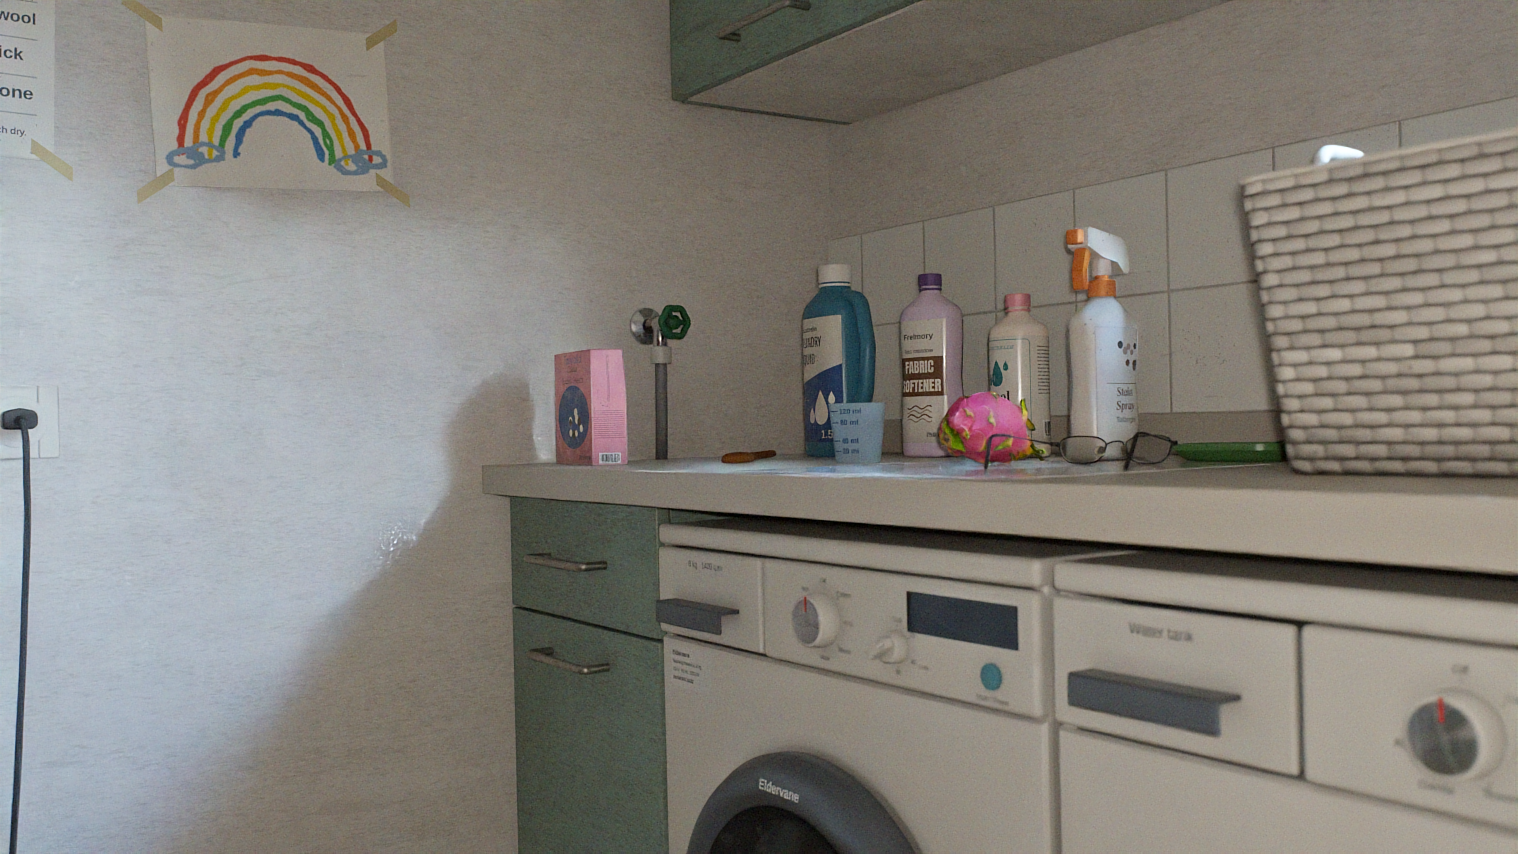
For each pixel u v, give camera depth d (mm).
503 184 1896
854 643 1232
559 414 1820
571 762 1743
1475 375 913
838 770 1247
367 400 1785
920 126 2027
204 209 1672
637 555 1583
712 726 1452
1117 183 1704
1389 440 966
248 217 1702
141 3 1633
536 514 1816
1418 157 925
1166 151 1650
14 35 1555
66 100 1587
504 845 1888
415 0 1827
